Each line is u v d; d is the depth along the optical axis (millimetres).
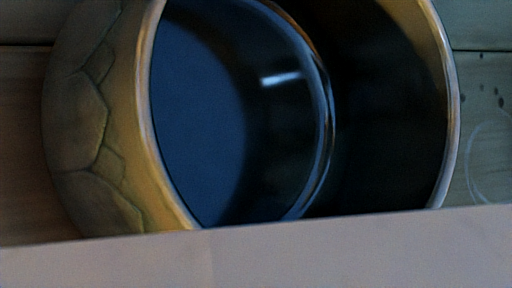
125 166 196
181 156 269
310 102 310
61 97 219
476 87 394
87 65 208
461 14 396
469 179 380
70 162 217
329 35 307
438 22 267
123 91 193
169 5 275
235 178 282
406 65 286
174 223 194
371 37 293
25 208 243
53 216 248
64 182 224
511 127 408
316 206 298
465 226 51
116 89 195
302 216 296
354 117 308
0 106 243
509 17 422
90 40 211
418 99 283
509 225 51
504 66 412
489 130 396
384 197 278
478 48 401
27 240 242
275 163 294
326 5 297
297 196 298
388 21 284
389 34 287
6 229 238
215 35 286
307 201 299
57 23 259
